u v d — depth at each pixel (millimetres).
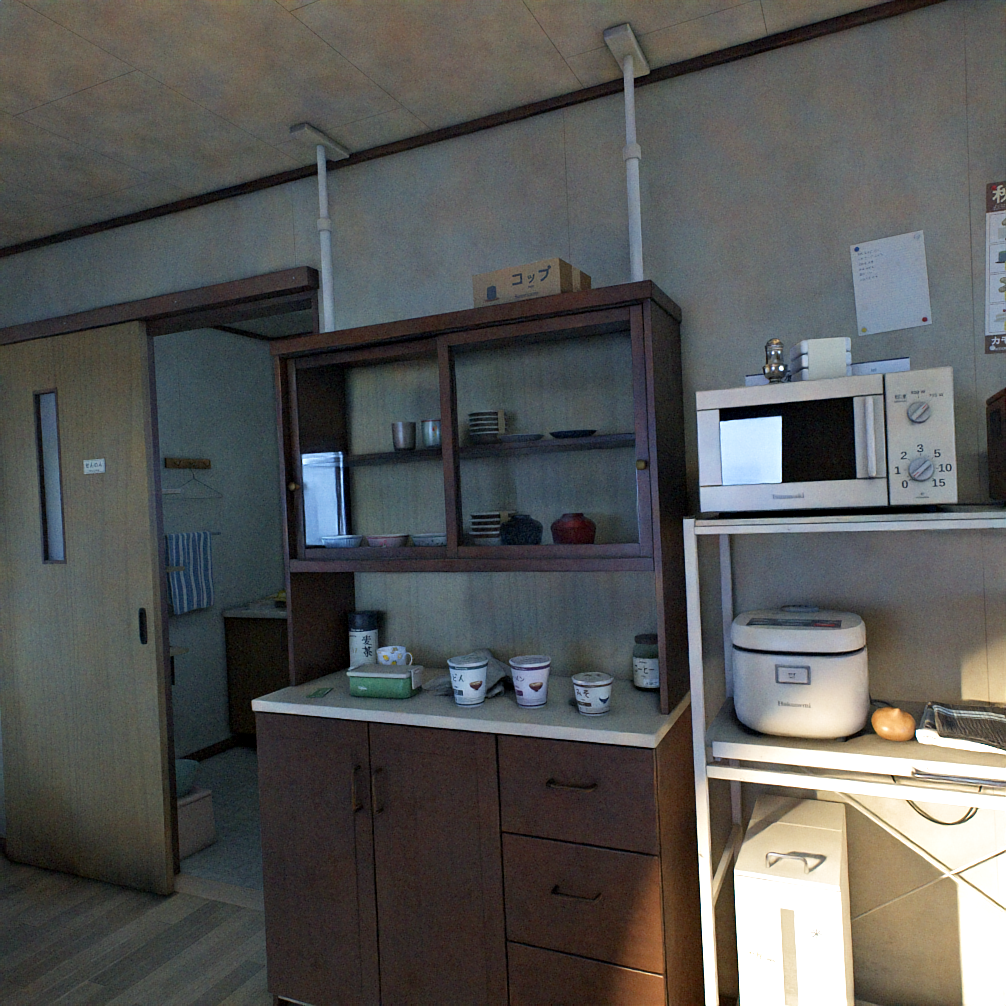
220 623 4340
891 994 1803
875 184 1766
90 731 2857
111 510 2778
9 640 3036
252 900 2666
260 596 4632
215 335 4388
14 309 3034
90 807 2868
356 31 1739
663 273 1972
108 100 1984
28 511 2966
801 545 1854
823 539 1833
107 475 2781
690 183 1938
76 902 2720
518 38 1793
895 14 1736
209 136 2192
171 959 2344
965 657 1719
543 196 2102
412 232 2277
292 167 2412
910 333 1745
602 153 2030
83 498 2837
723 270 1910
